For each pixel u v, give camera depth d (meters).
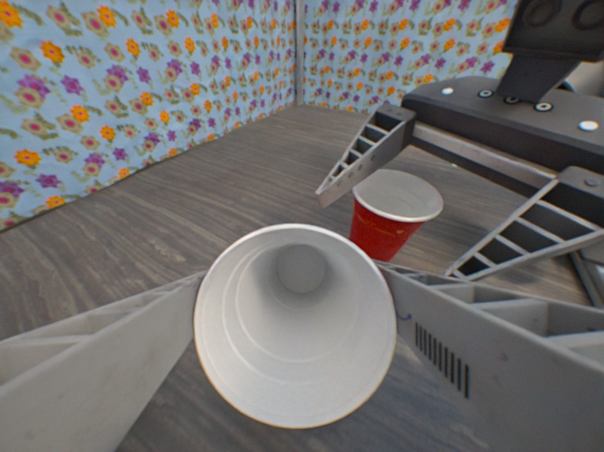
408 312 0.063
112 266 0.243
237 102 0.563
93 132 0.329
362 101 0.689
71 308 0.205
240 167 0.421
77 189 0.335
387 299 0.071
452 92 0.129
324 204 0.151
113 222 0.299
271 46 0.581
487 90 0.120
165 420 0.146
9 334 0.187
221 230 0.288
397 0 0.495
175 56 0.387
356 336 0.091
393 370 0.169
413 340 0.061
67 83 0.286
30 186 0.294
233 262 0.083
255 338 0.102
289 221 0.302
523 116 0.103
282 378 0.088
